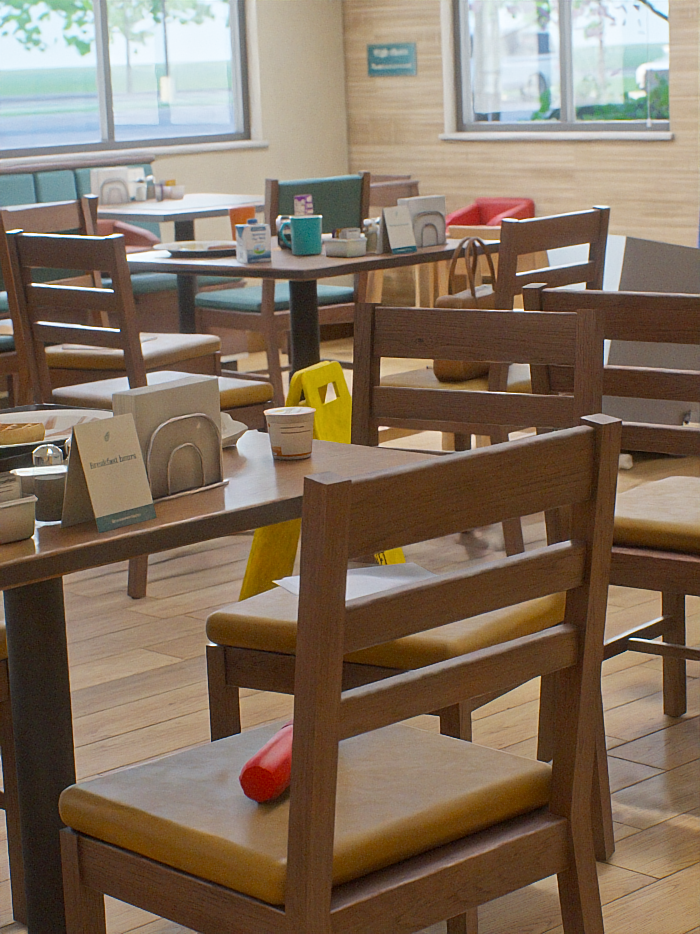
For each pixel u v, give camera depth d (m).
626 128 8.732
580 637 2.386
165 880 2.345
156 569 5.543
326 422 4.570
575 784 2.430
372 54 9.579
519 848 2.391
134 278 8.276
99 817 2.408
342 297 7.573
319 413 4.549
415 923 2.290
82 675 4.606
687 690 4.323
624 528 3.736
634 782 3.797
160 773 2.496
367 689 2.176
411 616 2.187
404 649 3.032
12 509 2.359
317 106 9.639
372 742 2.577
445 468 2.171
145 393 2.531
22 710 2.780
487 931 3.181
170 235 9.146
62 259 5.253
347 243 5.507
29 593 2.748
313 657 2.104
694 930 3.153
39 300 5.370
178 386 2.575
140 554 2.405
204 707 4.343
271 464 2.761
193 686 4.492
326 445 2.879
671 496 3.899
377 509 2.117
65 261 5.247
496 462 2.222
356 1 9.606
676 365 6.670
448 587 2.216
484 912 3.252
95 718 4.299
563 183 8.919
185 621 5.016
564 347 3.320
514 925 3.199
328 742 2.136
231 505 2.517
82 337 5.285
